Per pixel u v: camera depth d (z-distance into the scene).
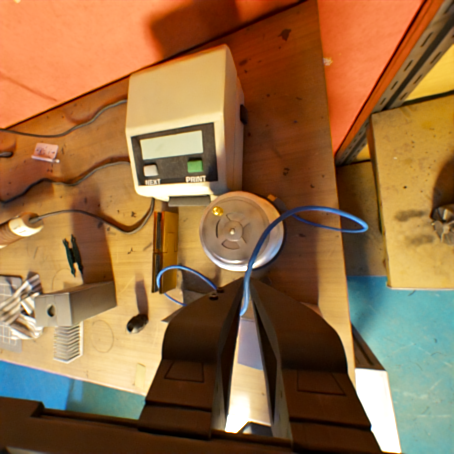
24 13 0.279
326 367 0.059
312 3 0.272
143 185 0.255
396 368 0.924
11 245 0.494
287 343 0.062
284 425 0.056
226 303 0.090
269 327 0.075
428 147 0.451
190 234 0.326
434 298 0.886
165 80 0.229
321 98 0.265
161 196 0.291
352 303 0.991
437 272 0.439
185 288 0.326
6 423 0.054
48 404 1.731
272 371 0.088
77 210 0.388
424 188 0.451
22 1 0.265
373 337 0.958
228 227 0.179
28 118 0.497
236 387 0.293
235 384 0.294
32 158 0.475
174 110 0.221
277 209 0.213
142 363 0.351
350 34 0.339
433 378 0.880
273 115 0.286
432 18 0.277
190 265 0.324
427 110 0.453
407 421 0.906
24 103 0.446
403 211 0.463
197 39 0.331
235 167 0.255
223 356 0.095
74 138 0.427
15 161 0.498
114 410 1.482
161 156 0.235
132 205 0.368
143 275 0.355
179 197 0.277
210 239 0.185
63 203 0.433
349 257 0.847
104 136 0.397
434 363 0.880
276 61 0.286
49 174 0.452
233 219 0.181
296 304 0.085
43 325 0.315
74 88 0.414
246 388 0.288
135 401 1.420
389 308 0.940
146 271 0.353
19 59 0.344
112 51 0.341
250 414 0.285
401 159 0.467
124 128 0.380
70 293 0.302
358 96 0.498
